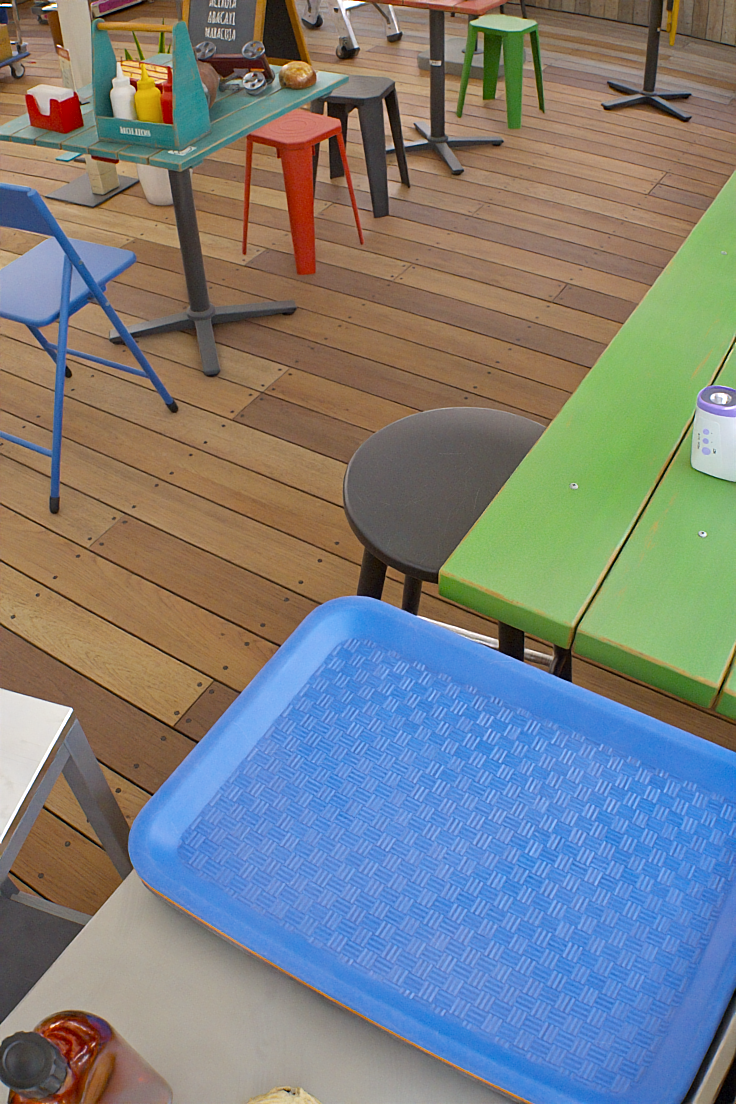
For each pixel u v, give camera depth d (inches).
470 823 26.67
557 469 35.71
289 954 23.20
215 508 89.81
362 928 24.48
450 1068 21.45
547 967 23.37
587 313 112.62
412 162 146.84
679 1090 19.84
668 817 26.37
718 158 148.45
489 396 100.78
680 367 40.32
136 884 26.36
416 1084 21.93
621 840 25.96
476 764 28.09
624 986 22.79
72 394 104.31
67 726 33.85
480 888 25.18
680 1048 20.81
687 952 23.31
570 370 103.84
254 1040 22.94
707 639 29.55
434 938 24.18
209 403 101.77
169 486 92.33
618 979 22.95
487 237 127.09
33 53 214.37
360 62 188.22
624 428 37.36
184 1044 22.86
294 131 112.90
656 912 24.26
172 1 243.87
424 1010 22.61
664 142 153.13
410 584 62.25
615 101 164.60
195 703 73.78
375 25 211.09
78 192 144.02
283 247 126.90
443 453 49.55
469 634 65.16
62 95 84.94
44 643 78.58
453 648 30.39
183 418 100.08
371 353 107.36
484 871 25.55
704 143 153.37
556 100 168.42
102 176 140.27
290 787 27.78
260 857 26.14
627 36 204.51
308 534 86.84
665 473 35.41
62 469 94.94
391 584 82.06
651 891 24.73
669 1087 19.94
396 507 46.69
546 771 27.78
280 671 29.98
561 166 144.80
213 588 82.49
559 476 35.42
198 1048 22.78
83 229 134.87
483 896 25.00
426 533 45.31
